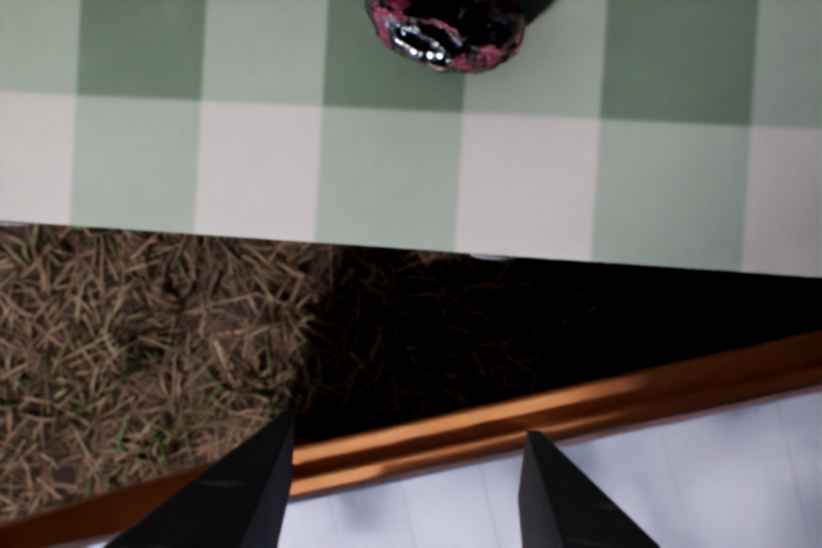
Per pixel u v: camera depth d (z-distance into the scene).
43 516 0.848
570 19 0.337
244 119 0.357
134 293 1.191
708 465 0.485
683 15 0.330
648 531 0.490
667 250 0.332
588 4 0.336
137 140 0.364
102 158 0.366
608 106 0.335
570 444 0.496
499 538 0.502
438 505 0.508
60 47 0.368
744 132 0.328
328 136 0.351
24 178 0.372
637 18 0.333
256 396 1.180
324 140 0.352
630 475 0.491
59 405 1.223
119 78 0.365
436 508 0.508
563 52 0.337
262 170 0.356
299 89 0.353
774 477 0.479
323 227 0.352
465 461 0.506
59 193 0.369
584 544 0.200
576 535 0.201
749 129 0.327
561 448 0.497
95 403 1.209
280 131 0.354
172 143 0.361
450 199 0.344
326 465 1.023
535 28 0.339
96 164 0.367
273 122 0.355
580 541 0.200
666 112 0.332
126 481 1.208
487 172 0.342
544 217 0.339
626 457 0.491
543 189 0.339
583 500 0.209
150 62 0.362
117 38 0.364
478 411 0.996
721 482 0.484
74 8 0.367
